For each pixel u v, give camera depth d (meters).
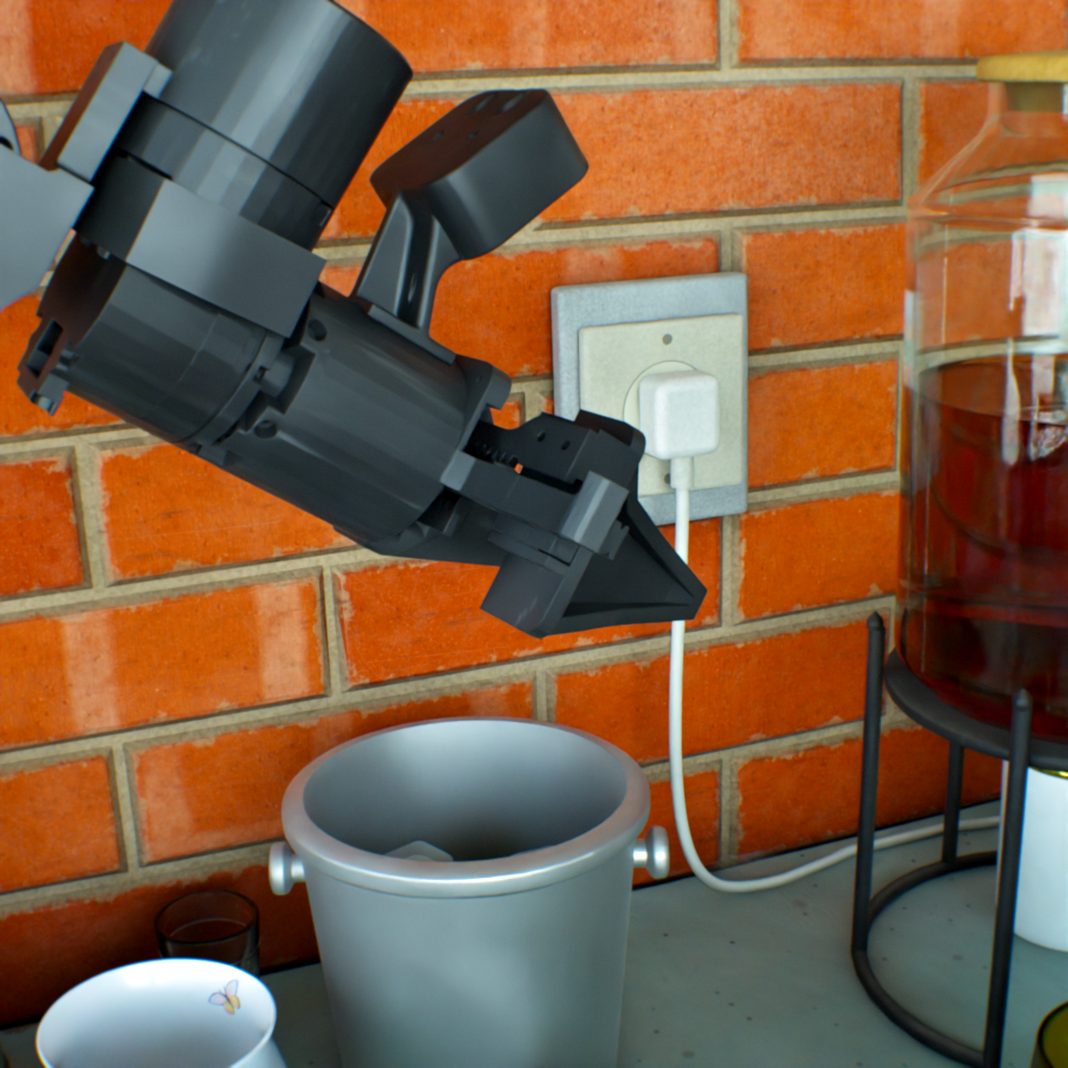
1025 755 0.619
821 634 0.844
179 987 0.621
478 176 0.415
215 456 0.414
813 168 0.770
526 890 0.578
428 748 0.706
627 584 0.459
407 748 0.703
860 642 0.855
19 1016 0.730
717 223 0.762
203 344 0.382
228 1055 0.635
